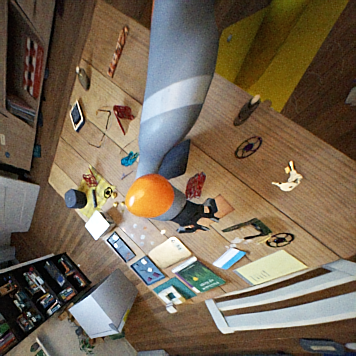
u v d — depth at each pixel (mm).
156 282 807
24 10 927
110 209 803
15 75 1371
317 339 910
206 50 210
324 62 591
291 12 446
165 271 750
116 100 588
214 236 568
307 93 636
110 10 497
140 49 490
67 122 755
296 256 461
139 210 403
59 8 1040
